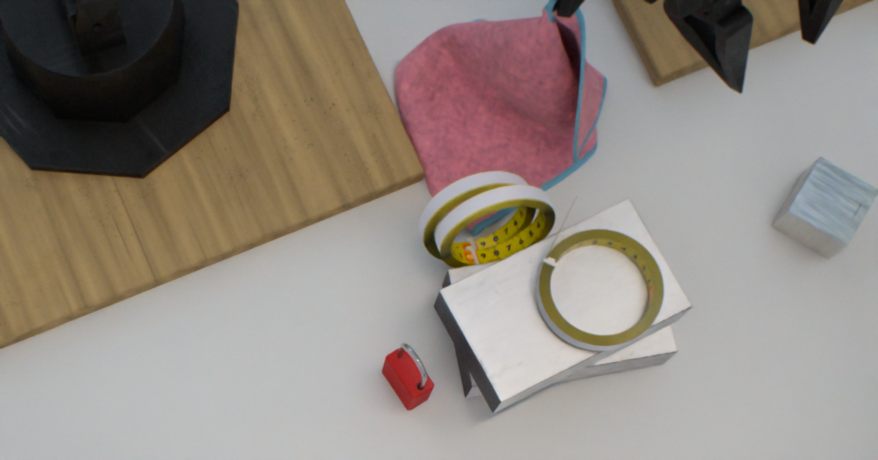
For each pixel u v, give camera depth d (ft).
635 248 3.024
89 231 3.295
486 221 3.321
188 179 3.317
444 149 3.338
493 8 3.453
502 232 3.295
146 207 3.305
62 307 3.263
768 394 3.280
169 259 3.282
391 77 3.422
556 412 3.275
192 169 3.321
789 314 3.313
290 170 3.319
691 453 3.256
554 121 3.245
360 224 3.357
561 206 3.363
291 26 3.383
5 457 3.262
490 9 3.452
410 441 3.264
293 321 3.316
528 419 3.272
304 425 3.272
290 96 3.352
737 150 3.385
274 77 3.361
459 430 3.268
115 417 3.277
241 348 3.305
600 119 3.401
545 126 3.339
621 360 3.161
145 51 3.086
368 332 3.310
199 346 3.306
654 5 3.389
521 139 3.367
